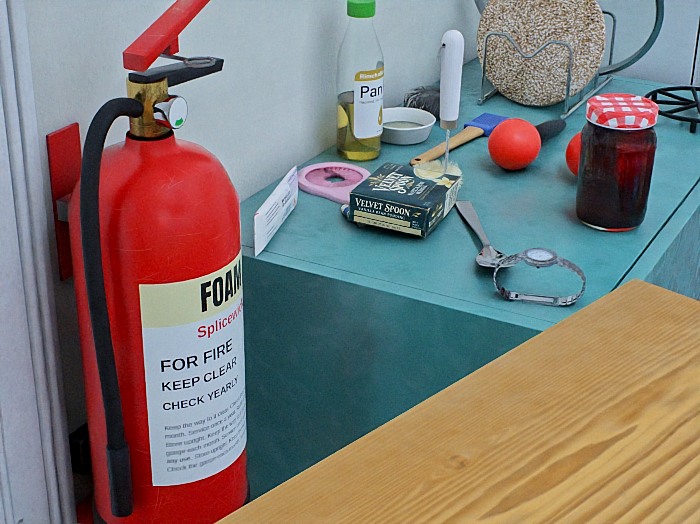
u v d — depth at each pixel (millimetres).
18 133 1005
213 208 1019
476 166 1481
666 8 1782
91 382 1085
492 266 1195
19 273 1049
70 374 1169
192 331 1042
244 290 1266
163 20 1020
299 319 1245
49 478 1147
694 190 1427
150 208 993
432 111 1607
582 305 1159
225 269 1046
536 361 895
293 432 1309
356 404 1252
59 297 1129
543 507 739
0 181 1005
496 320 1133
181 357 1048
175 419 1072
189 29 1218
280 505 738
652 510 738
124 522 1128
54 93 1062
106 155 1030
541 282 1202
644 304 978
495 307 1153
